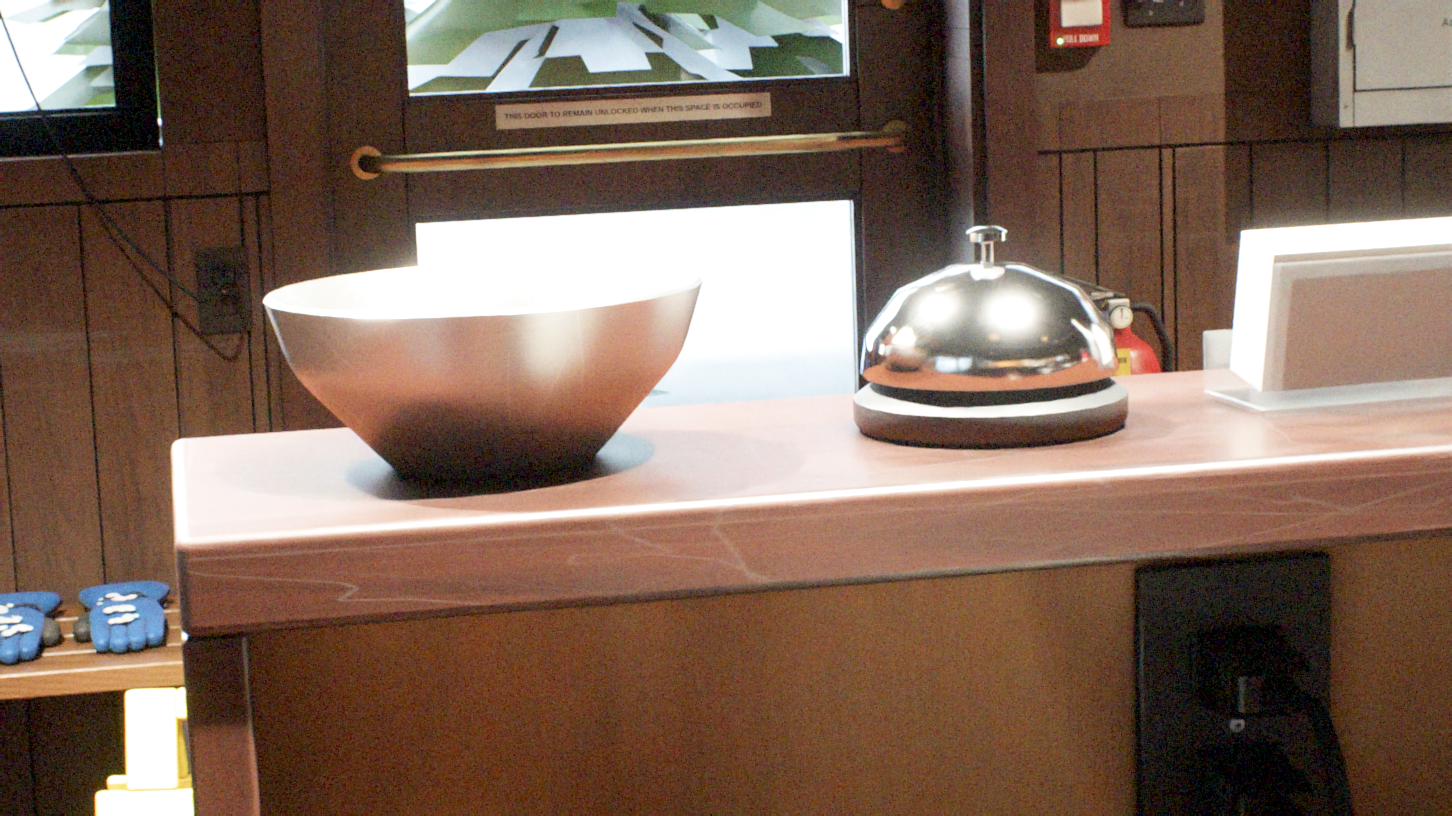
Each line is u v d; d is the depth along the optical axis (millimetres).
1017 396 835
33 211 3733
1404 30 3959
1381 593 968
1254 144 4051
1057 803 956
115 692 3856
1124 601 950
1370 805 979
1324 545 809
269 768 901
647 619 918
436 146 3999
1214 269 4066
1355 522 809
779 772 935
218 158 3770
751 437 869
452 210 4016
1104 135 4005
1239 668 921
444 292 893
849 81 4109
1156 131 4019
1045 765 953
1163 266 4051
